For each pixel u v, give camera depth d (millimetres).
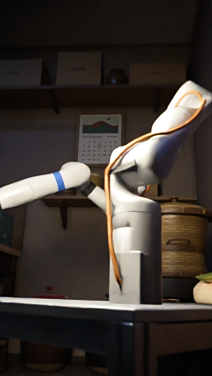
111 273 671
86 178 1409
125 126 3003
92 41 3196
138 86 2756
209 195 2330
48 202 2703
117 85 2771
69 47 3271
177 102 1014
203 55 2589
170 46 3197
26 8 2850
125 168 716
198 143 2765
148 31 3056
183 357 2134
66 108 3092
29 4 2810
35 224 2816
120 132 2969
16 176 2944
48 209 2843
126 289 647
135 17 2908
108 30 3058
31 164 2965
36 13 2898
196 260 1597
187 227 1611
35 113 3100
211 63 2305
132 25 2994
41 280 2688
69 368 2344
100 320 455
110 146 2940
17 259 2747
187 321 490
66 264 2709
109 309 423
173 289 1525
